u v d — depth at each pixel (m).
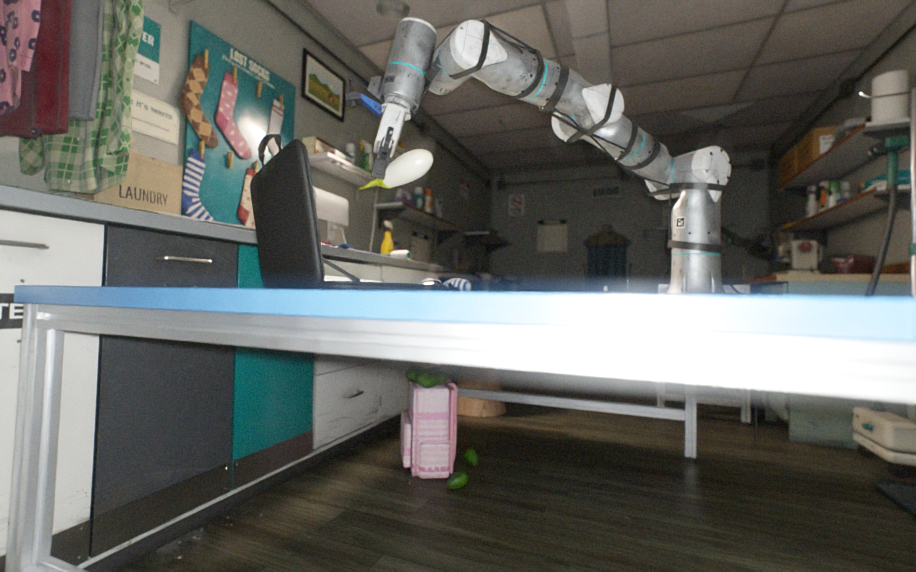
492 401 2.694
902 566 1.223
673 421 2.615
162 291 0.641
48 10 1.021
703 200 1.236
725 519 1.442
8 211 0.866
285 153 0.798
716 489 1.671
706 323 0.369
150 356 1.122
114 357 1.043
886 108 2.305
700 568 1.174
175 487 1.184
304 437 1.661
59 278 0.941
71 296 0.730
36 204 0.887
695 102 3.650
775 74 3.178
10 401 0.870
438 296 0.467
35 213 0.929
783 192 4.261
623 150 1.243
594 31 2.579
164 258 1.123
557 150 4.932
